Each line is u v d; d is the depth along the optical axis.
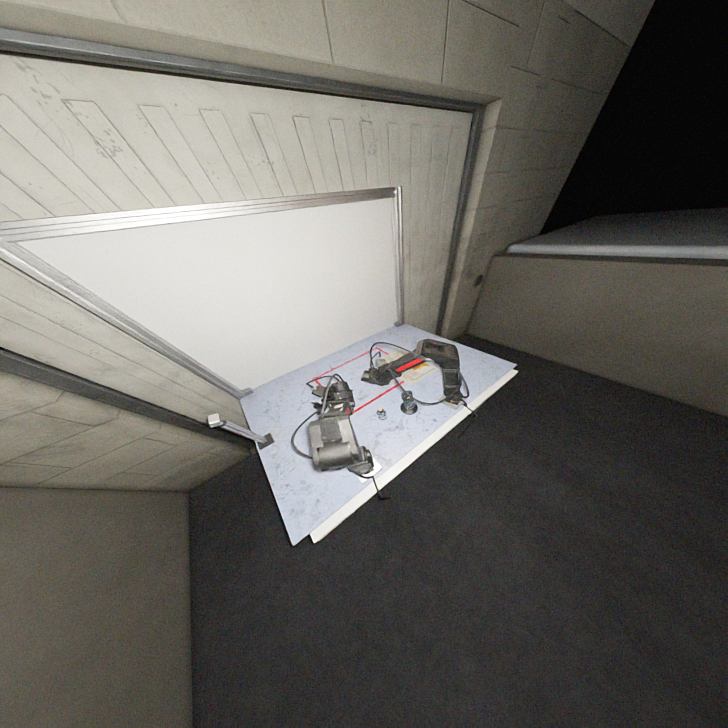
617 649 0.713
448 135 0.962
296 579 0.953
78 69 0.427
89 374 0.748
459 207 1.269
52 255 0.472
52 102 0.432
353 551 1.008
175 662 0.767
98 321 0.676
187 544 1.106
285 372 1.129
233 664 0.785
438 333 2.233
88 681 0.601
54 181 0.486
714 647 0.695
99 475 0.920
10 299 0.553
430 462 1.311
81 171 0.496
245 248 0.676
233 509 1.229
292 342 1.029
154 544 0.982
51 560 0.702
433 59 0.683
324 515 0.570
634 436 1.286
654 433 1.286
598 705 0.641
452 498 1.137
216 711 0.712
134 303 0.603
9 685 0.512
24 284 0.551
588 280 1.379
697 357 1.240
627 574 0.845
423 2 0.589
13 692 0.511
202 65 0.490
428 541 1.004
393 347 1.228
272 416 0.895
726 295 1.032
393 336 1.335
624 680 0.668
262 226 0.665
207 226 0.591
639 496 1.044
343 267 0.932
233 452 1.368
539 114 1.081
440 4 0.611
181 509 1.222
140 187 0.558
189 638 0.846
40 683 0.544
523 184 1.369
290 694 0.720
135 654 0.705
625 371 1.557
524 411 1.530
